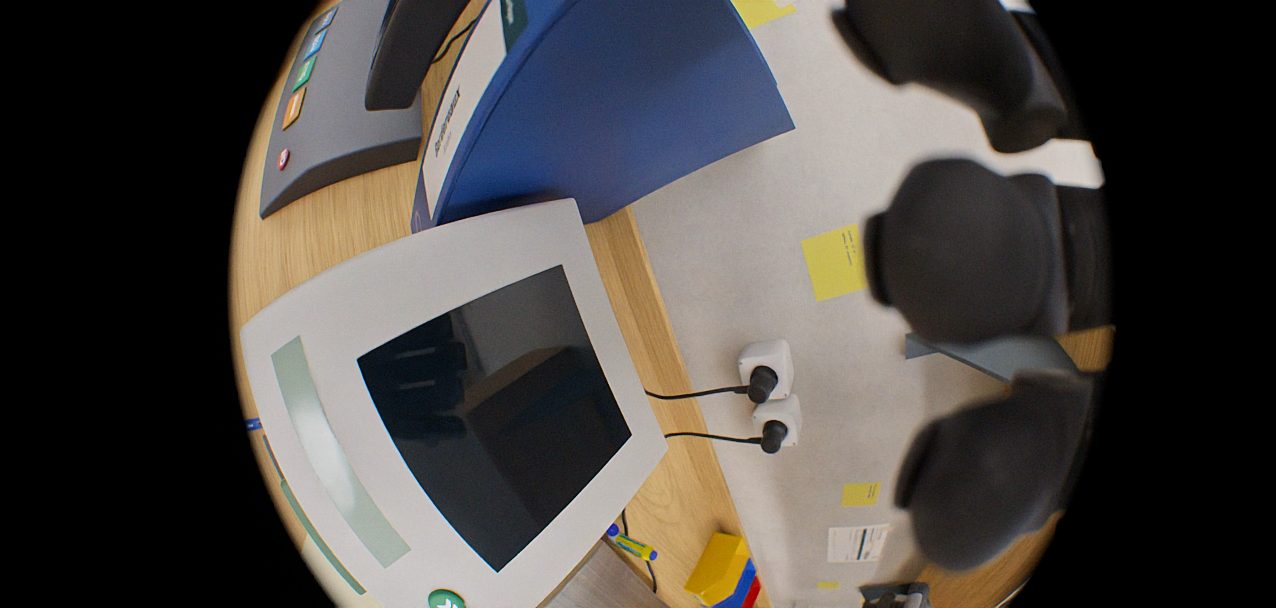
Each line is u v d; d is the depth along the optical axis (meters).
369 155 0.131
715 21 0.070
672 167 0.274
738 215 0.350
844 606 0.484
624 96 0.107
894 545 0.338
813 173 0.286
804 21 0.218
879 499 0.343
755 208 0.336
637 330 0.465
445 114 0.091
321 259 0.102
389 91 0.063
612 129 0.137
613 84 0.094
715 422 0.480
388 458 0.060
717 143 0.238
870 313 0.295
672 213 0.397
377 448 0.057
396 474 0.060
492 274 0.125
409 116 0.158
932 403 0.265
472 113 0.075
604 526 0.143
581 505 0.136
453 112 0.085
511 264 0.135
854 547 0.398
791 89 0.263
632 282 0.441
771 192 0.319
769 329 0.376
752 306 0.379
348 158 0.107
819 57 0.230
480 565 0.073
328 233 0.109
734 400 0.443
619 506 0.158
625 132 0.147
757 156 0.313
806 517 0.443
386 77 0.054
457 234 0.110
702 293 0.413
